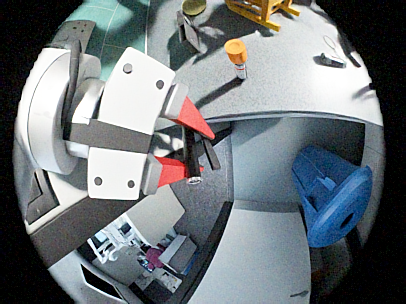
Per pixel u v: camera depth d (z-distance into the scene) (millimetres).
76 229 59
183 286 398
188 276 484
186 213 1801
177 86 69
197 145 398
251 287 290
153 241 1100
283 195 925
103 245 1502
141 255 2369
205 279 426
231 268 478
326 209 204
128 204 159
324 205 224
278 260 399
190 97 164
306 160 567
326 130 510
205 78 142
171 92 71
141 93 52
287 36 54
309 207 321
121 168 57
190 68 146
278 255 438
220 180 1257
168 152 279
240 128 974
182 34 97
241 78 106
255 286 286
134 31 117
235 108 139
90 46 51
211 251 693
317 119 548
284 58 77
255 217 892
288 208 829
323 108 70
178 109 76
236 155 1076
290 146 778
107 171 50
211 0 63
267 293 197
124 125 52
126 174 60
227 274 439
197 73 145
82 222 73
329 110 64
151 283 1819
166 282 2119
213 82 139
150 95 56
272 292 186
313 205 308
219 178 1255
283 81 93
